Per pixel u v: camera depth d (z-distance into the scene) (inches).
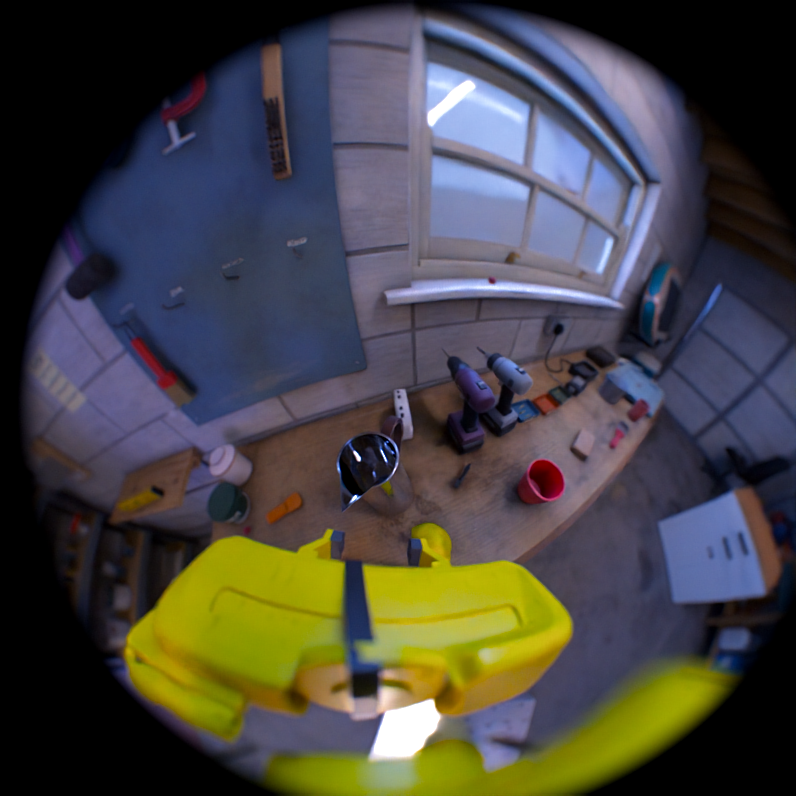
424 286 17.18
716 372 41.69
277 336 13.88
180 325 7.95
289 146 4.09
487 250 19.76
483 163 11.08
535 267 23.74
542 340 31.54
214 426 16.23
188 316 8.04
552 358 36.46
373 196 9.44
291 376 17.34
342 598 2.40
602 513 44.17
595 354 38.92
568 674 16.17
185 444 14.90
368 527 15.73
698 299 40.17
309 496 17.09
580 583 32.00
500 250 20.19
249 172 4.15
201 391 12.49
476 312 22.17
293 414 21.63
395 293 15.41
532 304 24.17
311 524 15.24
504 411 21.35
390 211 10.82
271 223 7.54
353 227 10.81
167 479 11.86
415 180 10.99
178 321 7.66
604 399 28.63
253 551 2.61
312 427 22.96
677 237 19.42
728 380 35.61
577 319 31.01
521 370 17.44
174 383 9.20
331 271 12.33
